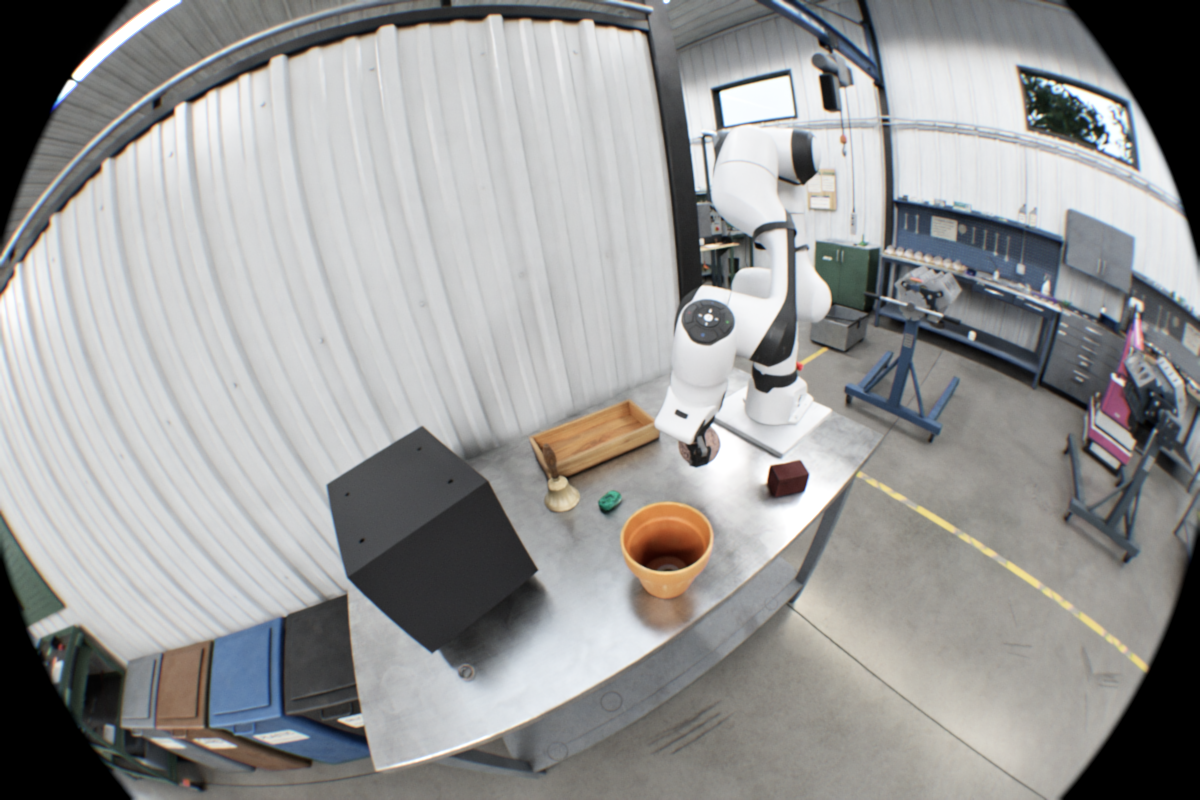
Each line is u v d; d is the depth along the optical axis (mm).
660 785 706
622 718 837
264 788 409
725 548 607
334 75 438
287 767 548
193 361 495
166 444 480
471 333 872
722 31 3541
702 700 965
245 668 541
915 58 1734
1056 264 1452
